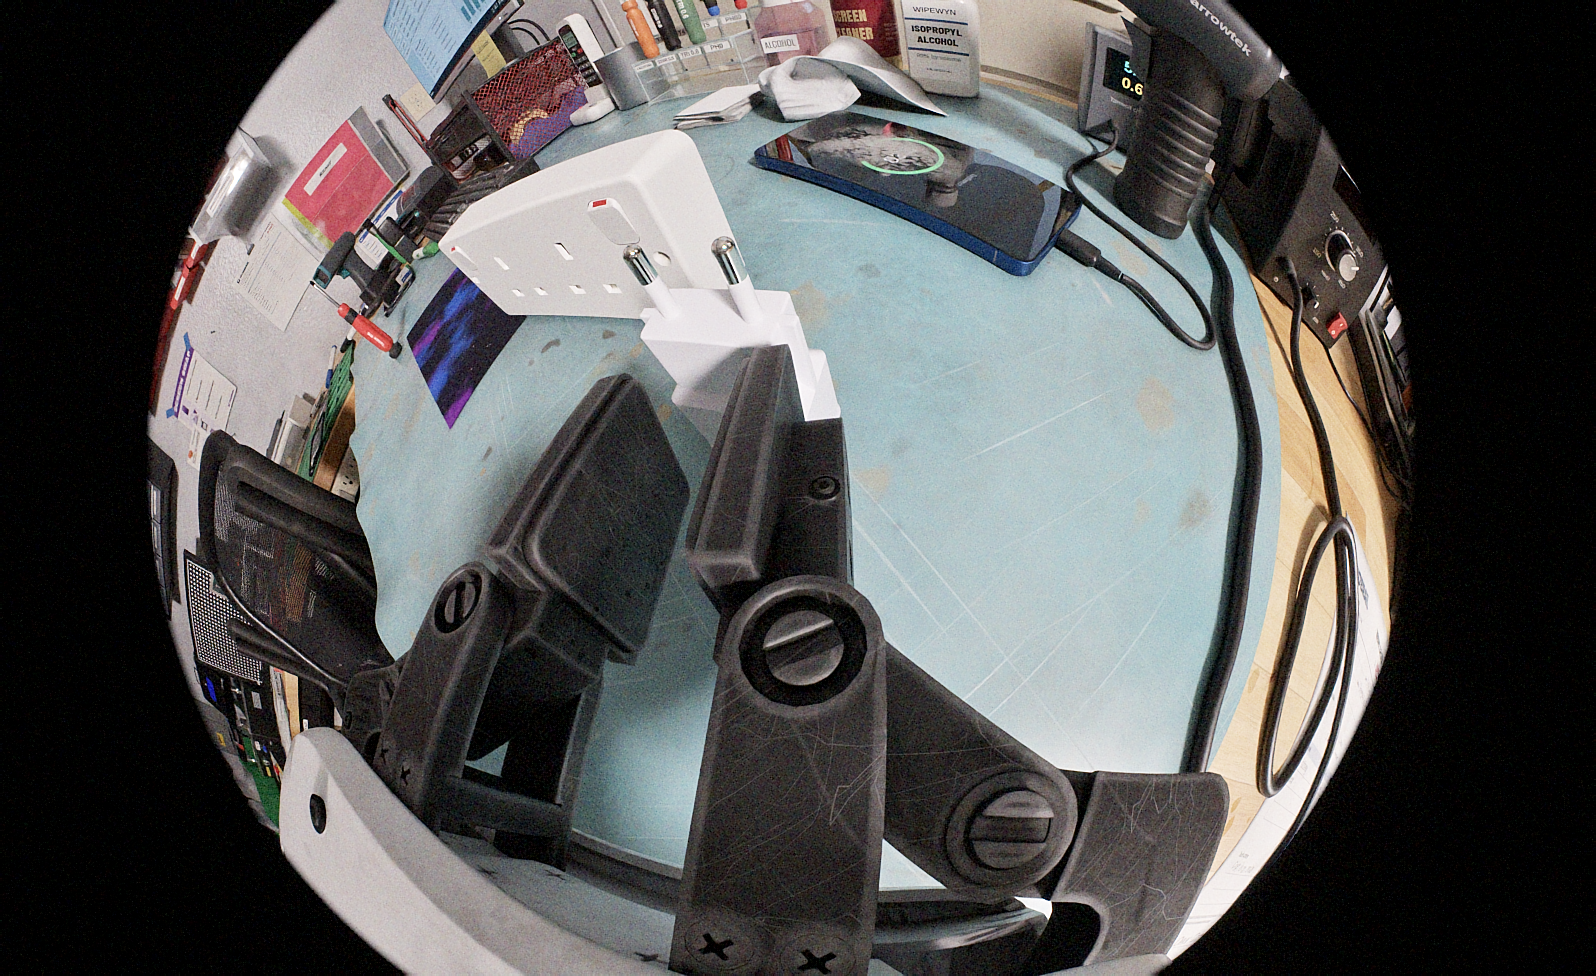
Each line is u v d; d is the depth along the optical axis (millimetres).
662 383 138
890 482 106
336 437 343
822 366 90
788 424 53
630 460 61
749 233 161
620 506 57
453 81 278
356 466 392
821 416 98
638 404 65
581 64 305
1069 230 116
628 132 287
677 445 126
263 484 132
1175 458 83
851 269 138
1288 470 62
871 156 153
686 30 219
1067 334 108
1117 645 72
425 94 408
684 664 99
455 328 215
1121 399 96
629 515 59
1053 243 118
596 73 318
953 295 124
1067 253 120
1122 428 93
